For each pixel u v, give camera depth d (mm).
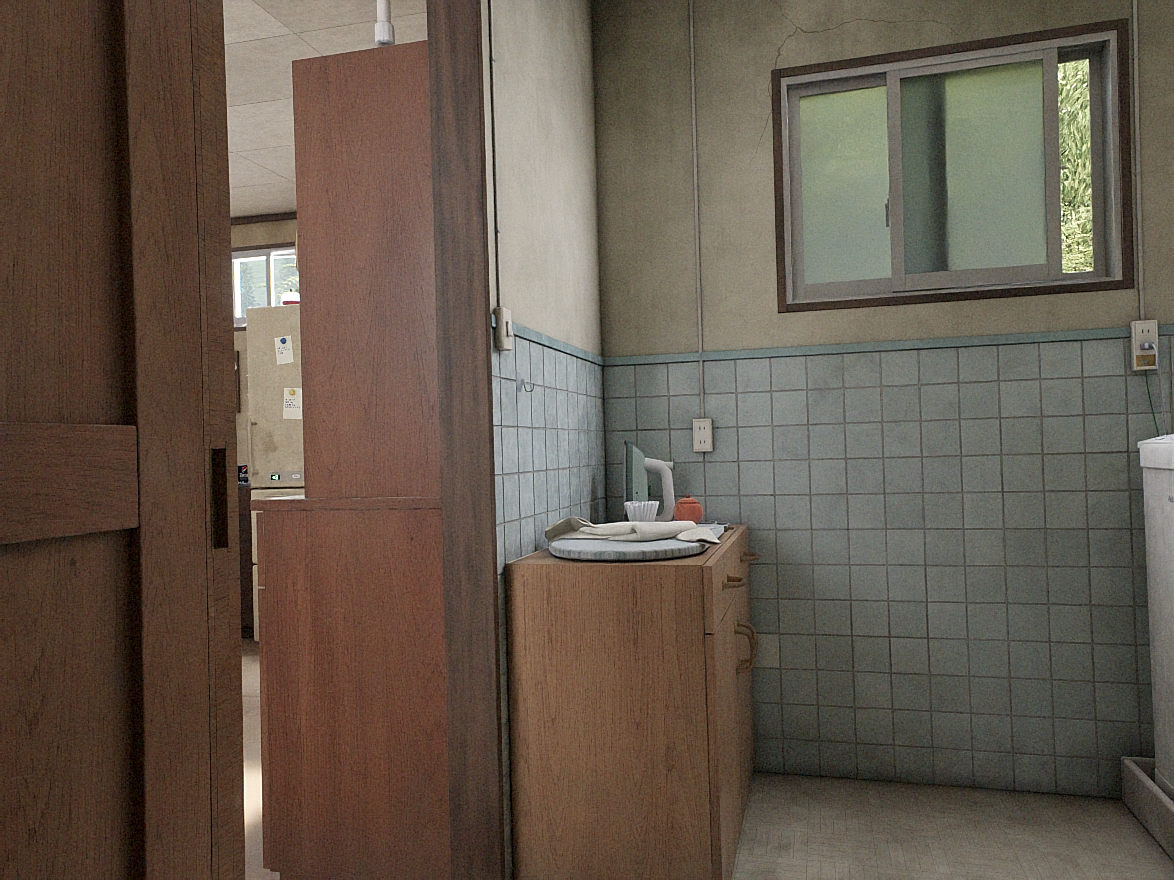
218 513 944
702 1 2747
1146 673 2433
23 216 729
